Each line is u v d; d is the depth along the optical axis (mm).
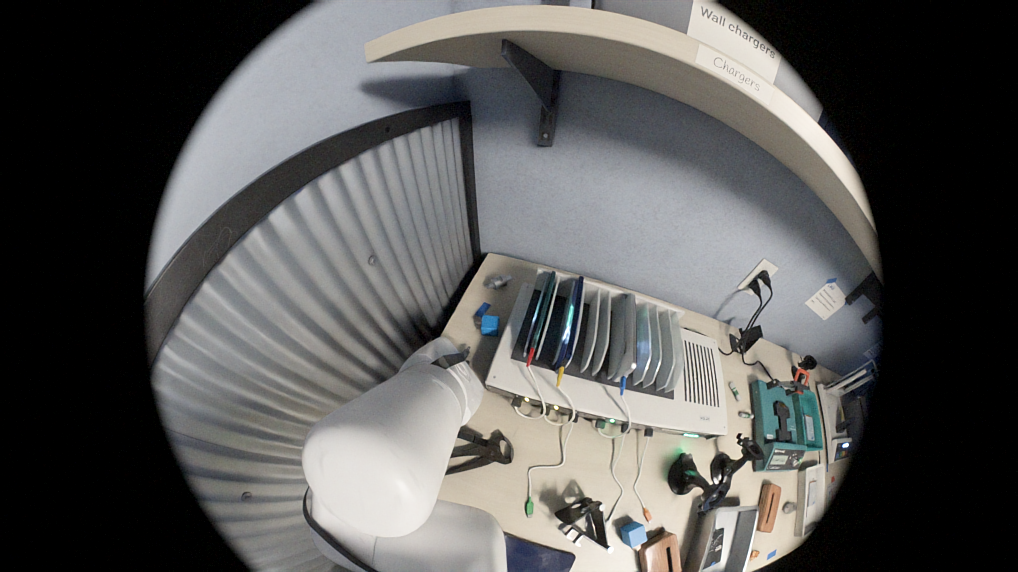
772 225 252
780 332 422
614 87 220
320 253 178
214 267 70
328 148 128
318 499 59
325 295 202
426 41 77
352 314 249
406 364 203
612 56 92
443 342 268
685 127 223
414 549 71
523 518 252
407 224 309
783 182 181
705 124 201
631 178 339
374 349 313
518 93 272
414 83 199
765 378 376
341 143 138
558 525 244
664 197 340
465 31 71
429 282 428
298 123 100
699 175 274
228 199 68
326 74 91
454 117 282
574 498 271
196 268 50
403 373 155
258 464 105
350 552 57
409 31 68
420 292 406
